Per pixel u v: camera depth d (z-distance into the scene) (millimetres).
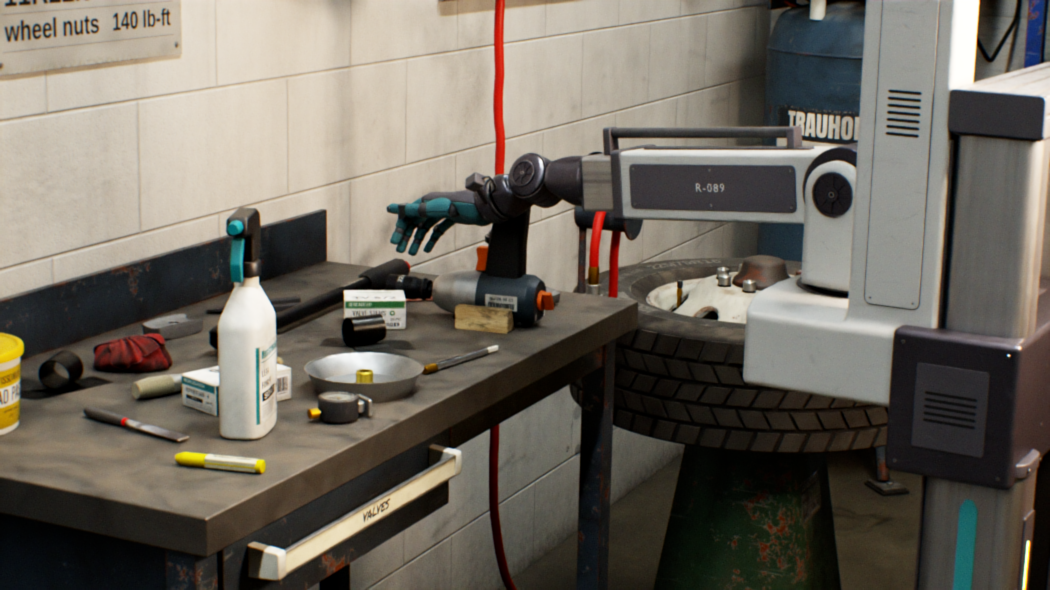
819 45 4626
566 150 4139
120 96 2675
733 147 2404
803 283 2335
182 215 2848
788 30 4715
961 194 2036
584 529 2971
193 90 2835
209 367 2456
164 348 2446
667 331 3207
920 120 2037
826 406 3169
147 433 2160
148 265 2699
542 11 3940
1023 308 2030
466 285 2719
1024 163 1994
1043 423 2143
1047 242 2350
